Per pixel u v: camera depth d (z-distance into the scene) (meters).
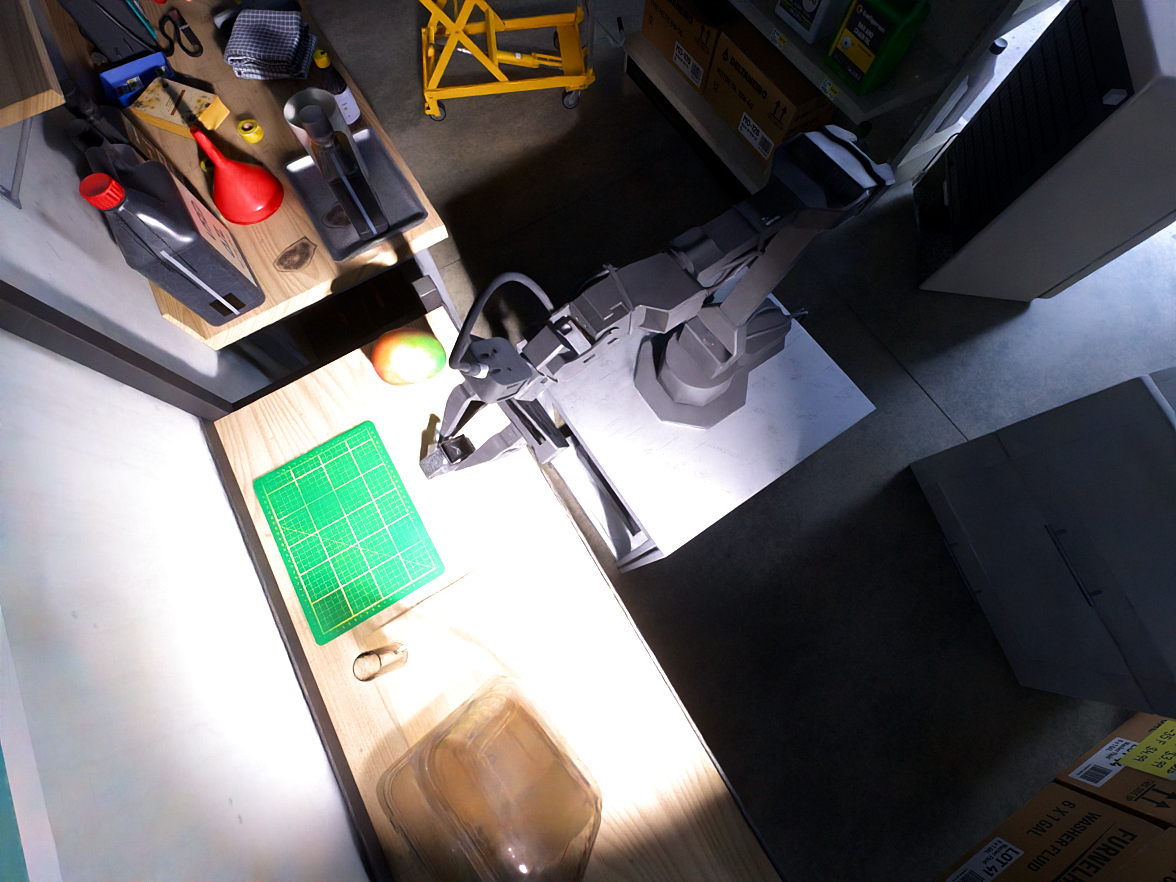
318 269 1.045
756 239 0.489
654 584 1.665
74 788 0.383
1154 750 1.378
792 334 0.931
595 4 2.508
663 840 0.659
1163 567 1.095
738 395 0.887
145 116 1.144
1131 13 1.253
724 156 2.021
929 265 1.999
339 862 0.599
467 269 2.051
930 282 1.924
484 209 2.140
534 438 0.475
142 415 0.704
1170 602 1.100
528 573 0.765
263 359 1.288
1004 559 1.491
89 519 0.528
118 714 0.446
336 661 0.733
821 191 0.486
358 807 0.664
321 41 1.248
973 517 1.562
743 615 1.631
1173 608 1.097
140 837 0.409
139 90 1.173
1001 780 1.480
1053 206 1.523
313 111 0.838
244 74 1.200
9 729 0.332
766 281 0.661
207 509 0.728
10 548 0.435
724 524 1.720
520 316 1.980
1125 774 1.364
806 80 1.752
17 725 0.337
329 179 0.899
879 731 1.524
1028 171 1.499
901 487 1.747
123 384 0.701
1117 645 1.231
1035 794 1.468
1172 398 1.027
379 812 0.675
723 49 1.870
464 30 2.301
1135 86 1.206
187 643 0.561
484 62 2.078
